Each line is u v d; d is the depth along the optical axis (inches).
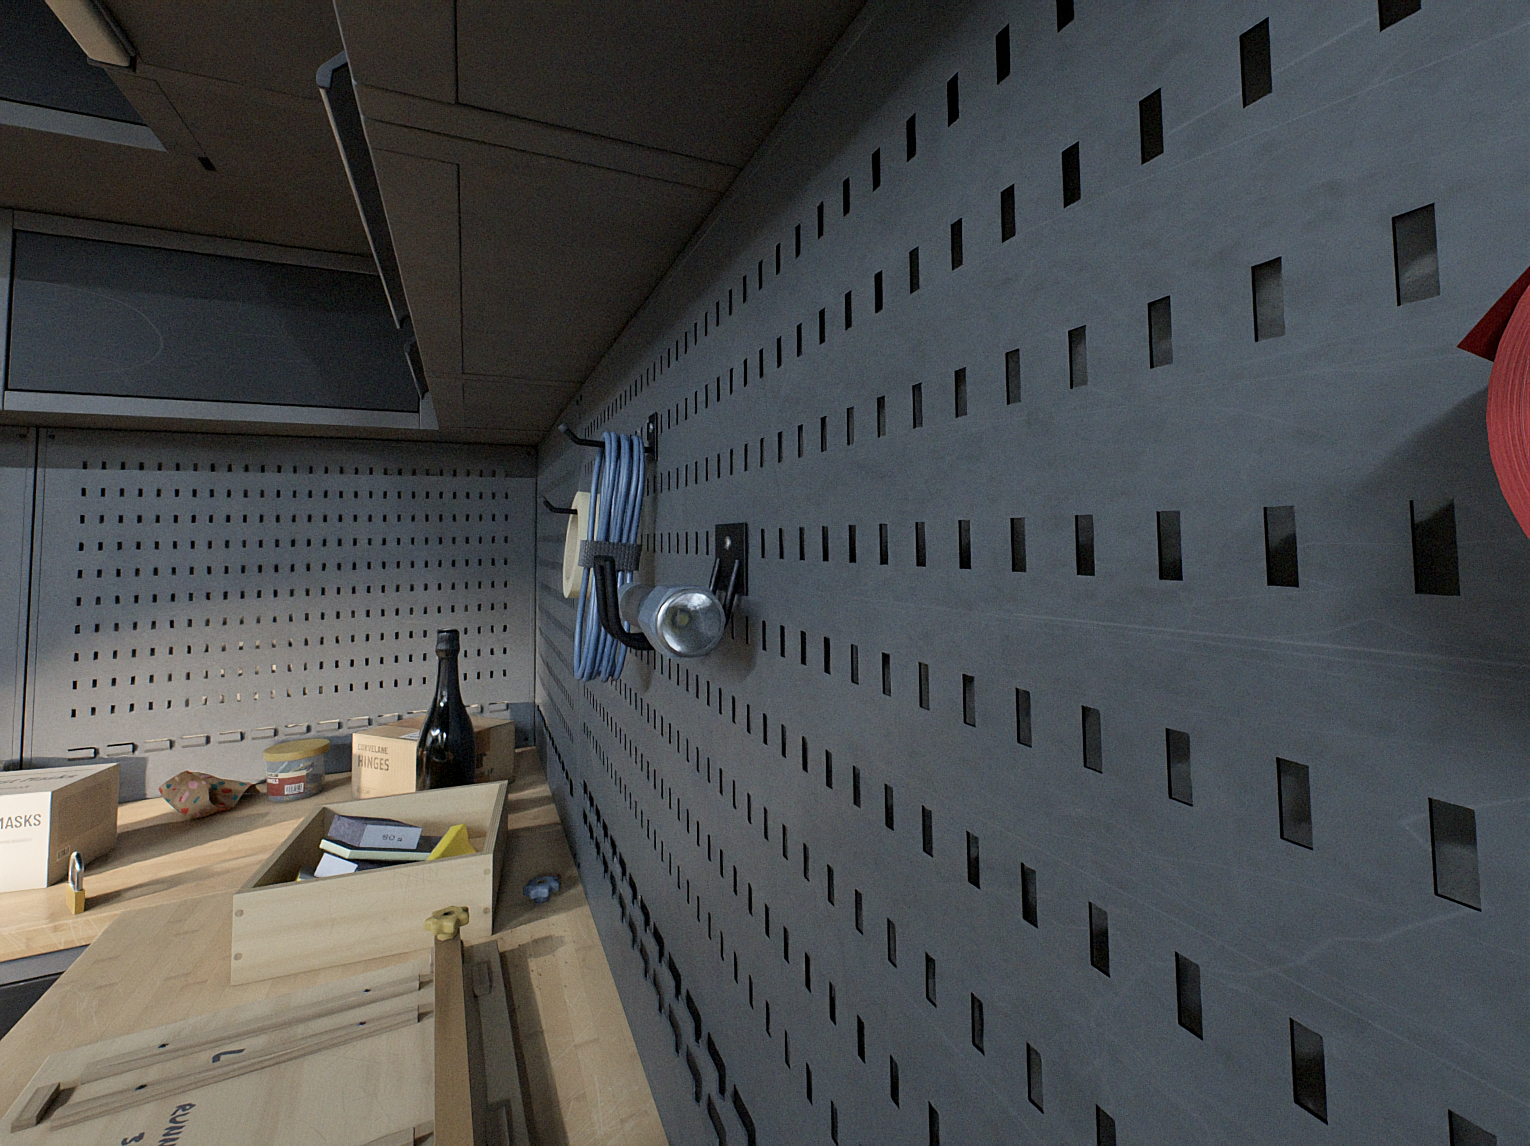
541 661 60.75
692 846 20.20
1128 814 6.98
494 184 17.95
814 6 12.10
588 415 38.69
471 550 63.86
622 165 16.99
